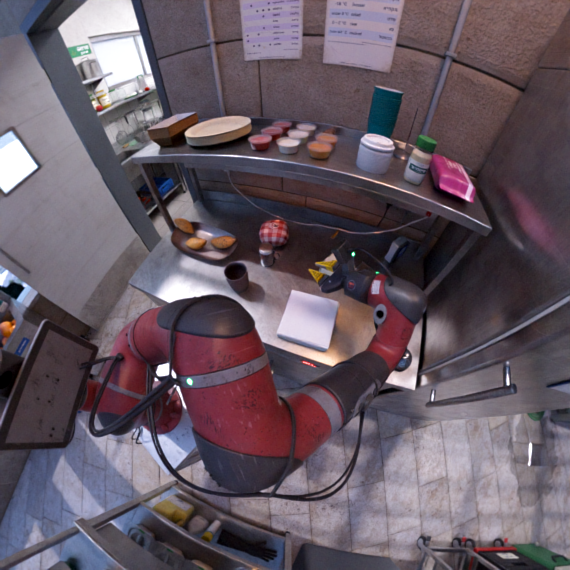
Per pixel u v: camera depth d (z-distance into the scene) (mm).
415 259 868
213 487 1059
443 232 728
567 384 243
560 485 727
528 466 904
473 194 388
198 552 544
